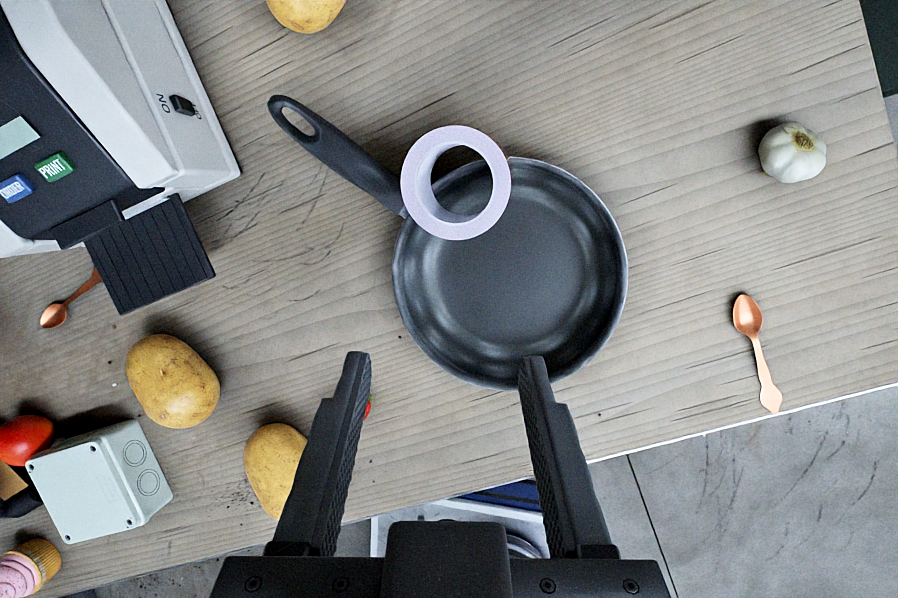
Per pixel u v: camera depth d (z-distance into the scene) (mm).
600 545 169
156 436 594
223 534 608
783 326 448
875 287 428
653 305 463
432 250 483
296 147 490
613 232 420
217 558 1735
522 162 421
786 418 1304
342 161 436
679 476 1387
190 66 474
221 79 489
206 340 554
